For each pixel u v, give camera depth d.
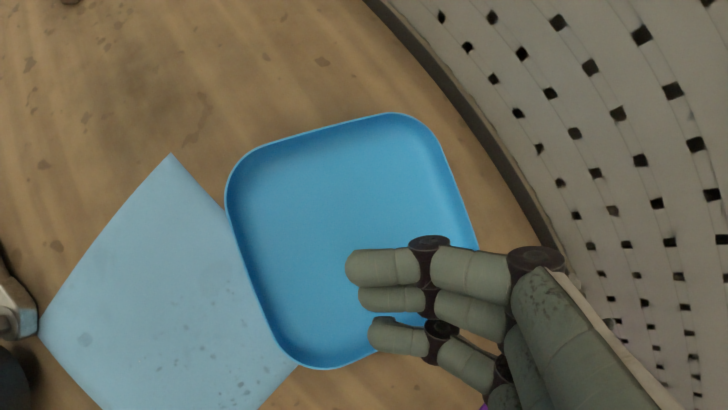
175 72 0.184
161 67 0.180
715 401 0.119
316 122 0.211
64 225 0.140
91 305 0.139
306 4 0.227
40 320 0.121
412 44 0.237
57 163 0.143
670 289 0.140
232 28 0.203
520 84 0.178
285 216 0.192
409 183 0.222
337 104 0.218
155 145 0.173
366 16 0.243
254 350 0.172
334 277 0.194
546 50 0.143
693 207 0.105
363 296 0.091
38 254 0.129
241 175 0.179
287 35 0.216
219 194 0.183
